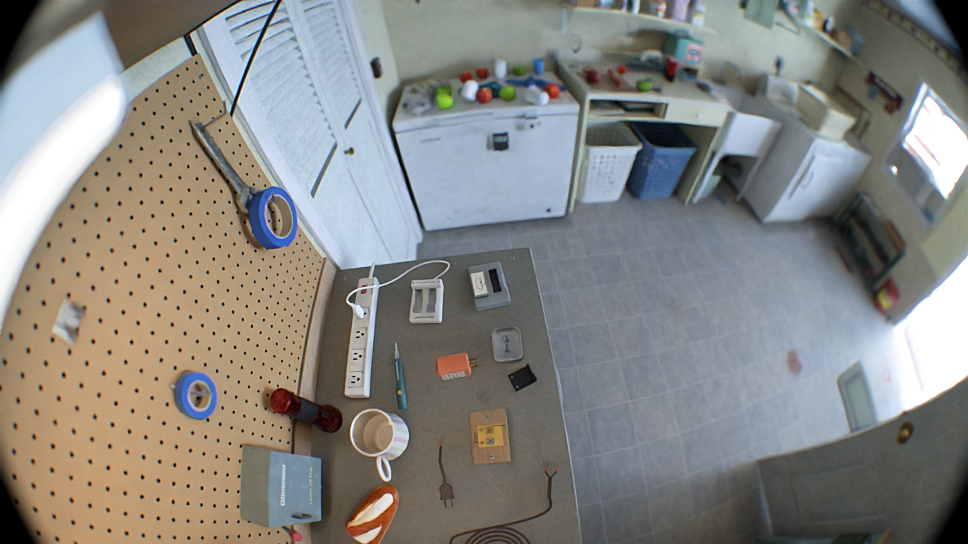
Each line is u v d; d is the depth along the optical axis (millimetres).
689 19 1232
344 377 620
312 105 734
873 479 304
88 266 139
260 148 486
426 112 1400
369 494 454
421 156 1555
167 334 253
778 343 1371
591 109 1488
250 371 407
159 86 207
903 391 798
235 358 378
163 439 202
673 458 1149
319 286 694
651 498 1058
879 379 974
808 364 1244
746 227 1916
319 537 415
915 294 862
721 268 1727
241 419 357
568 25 1474
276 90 571
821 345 1285
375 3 1184
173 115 248
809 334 1351
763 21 962
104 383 140
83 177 121
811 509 566
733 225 1935
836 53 1075
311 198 743
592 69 1498
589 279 1769
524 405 566
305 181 717
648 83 1299
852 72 1065
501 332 655
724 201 2030
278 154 549
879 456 317
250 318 431
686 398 1308
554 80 1562
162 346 241
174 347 261
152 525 125
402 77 1703
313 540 409
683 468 1110
